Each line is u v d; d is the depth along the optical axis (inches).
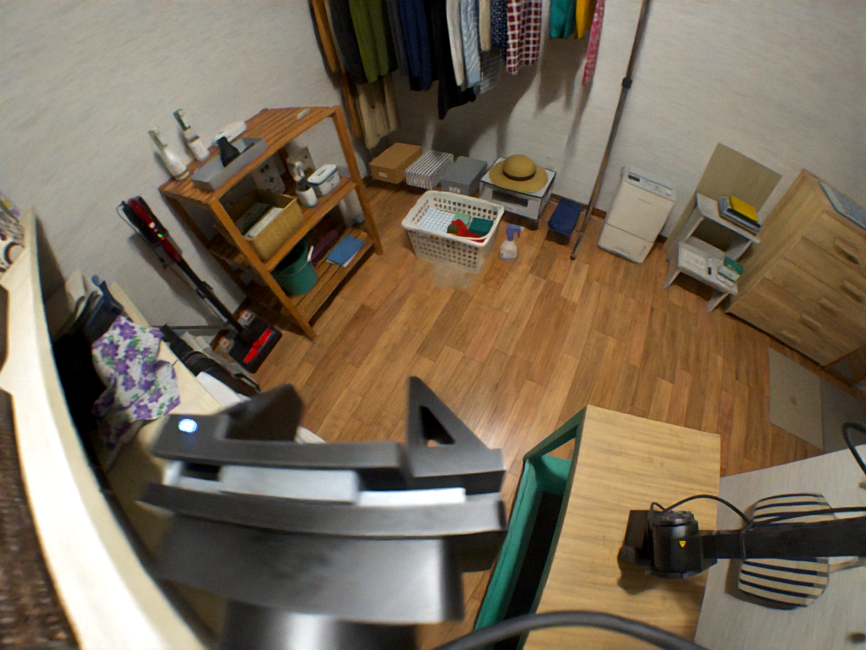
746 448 42.69
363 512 2.41
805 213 32.62
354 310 66.02
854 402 40.28
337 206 73.11
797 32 19.38
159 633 2.72
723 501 11.29
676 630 13.27
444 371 57.56
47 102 17.75
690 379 51.43
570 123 58.77
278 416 4.46
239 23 34.58
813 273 35.48
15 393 5.28
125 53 23.03
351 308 66.35
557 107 57.11
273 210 47.91
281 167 61.35
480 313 63.01
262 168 50.15
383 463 2.78
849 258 28.47
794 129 30.09
